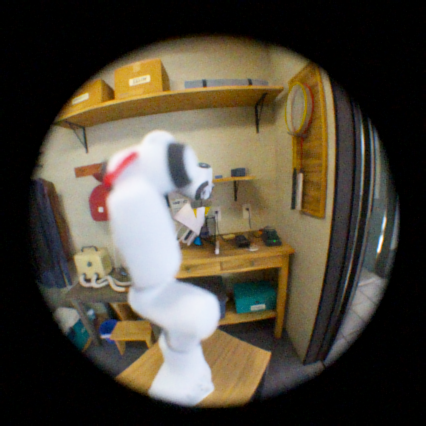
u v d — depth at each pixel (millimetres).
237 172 1078
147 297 354
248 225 1409
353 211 694
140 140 1191
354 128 604
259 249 1063
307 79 689
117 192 266
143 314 376
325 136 675
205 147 1230
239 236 1224
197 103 1052
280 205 1281
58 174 1208
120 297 1073
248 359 530
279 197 1284
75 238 1358
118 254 1417
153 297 363
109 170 319
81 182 1240
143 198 268
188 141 1213
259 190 1336
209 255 1045
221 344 601
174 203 1326
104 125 1142
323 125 664
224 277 1530
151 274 300
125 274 1291
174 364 393
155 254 292
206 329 320
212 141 1222
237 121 1192
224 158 1258
